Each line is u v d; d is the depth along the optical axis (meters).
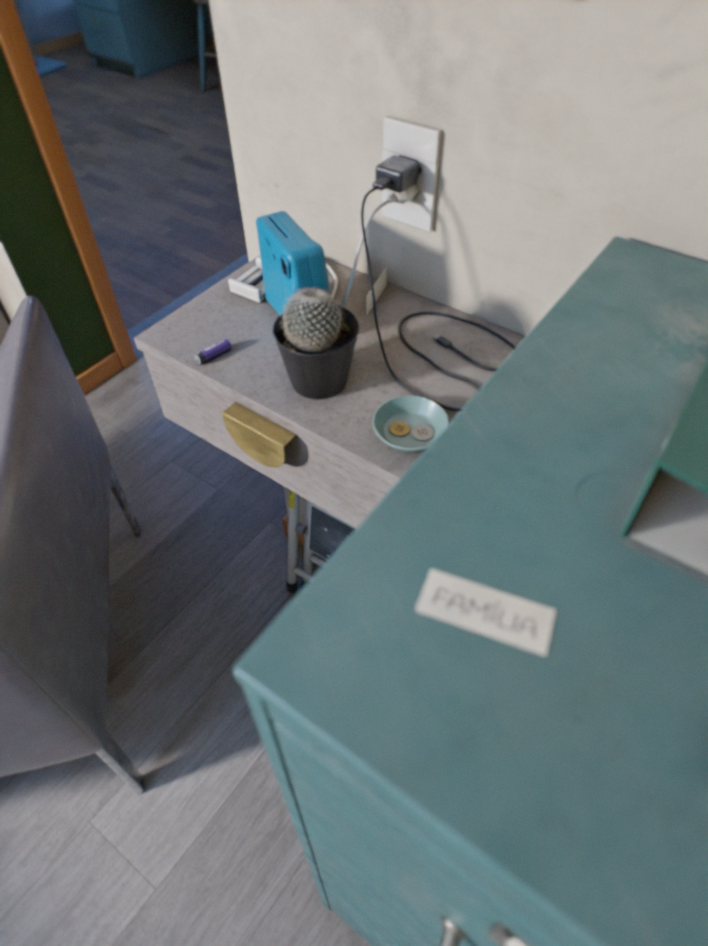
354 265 0.769
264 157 0.905
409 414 0.728
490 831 0.305
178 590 1.570
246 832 1.222
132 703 1.388
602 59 0.584
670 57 0.553
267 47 0.788
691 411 0.384
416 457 0.691
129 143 3.297
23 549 0.848
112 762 1.116
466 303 0.854
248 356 0.807
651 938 0.277
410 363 0.794
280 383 0.772
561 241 0.719
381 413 0.715
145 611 1.534
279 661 0.362
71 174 1.672
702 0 0.517
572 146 0.647
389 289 0.899
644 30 0.552
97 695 1.032
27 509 0.888
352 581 0.396
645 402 0.497
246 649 1.467
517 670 0.357
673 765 0.323
